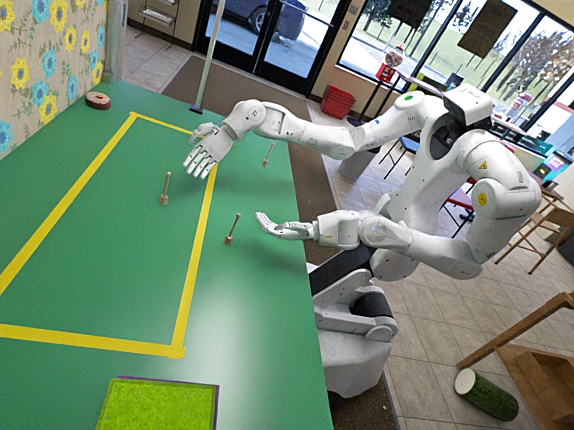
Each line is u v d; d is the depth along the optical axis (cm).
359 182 344.7
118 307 63.7
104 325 60.1
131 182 92.8
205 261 81.3
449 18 456.5
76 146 95.3
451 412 166.8
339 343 124.4
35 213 72.5
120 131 110.1
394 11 453.1
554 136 678.1
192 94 347.4
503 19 465.6
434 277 259.3
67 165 87.9
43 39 84.6
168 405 53.9
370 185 350.1
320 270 124.9
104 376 53.9
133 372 56.0
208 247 85.3
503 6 455.3
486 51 491.9
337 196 300.6
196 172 88.1
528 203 68.8
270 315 76.5
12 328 53.9
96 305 62.3
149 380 55.8
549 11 456.7
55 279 63.0
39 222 71.2
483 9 456.5
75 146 95.2
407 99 103.8
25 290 59.3
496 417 170.6
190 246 83.1
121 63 261.1
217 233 90.7
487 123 80.1
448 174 86.8
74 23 98.3
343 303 147.1
